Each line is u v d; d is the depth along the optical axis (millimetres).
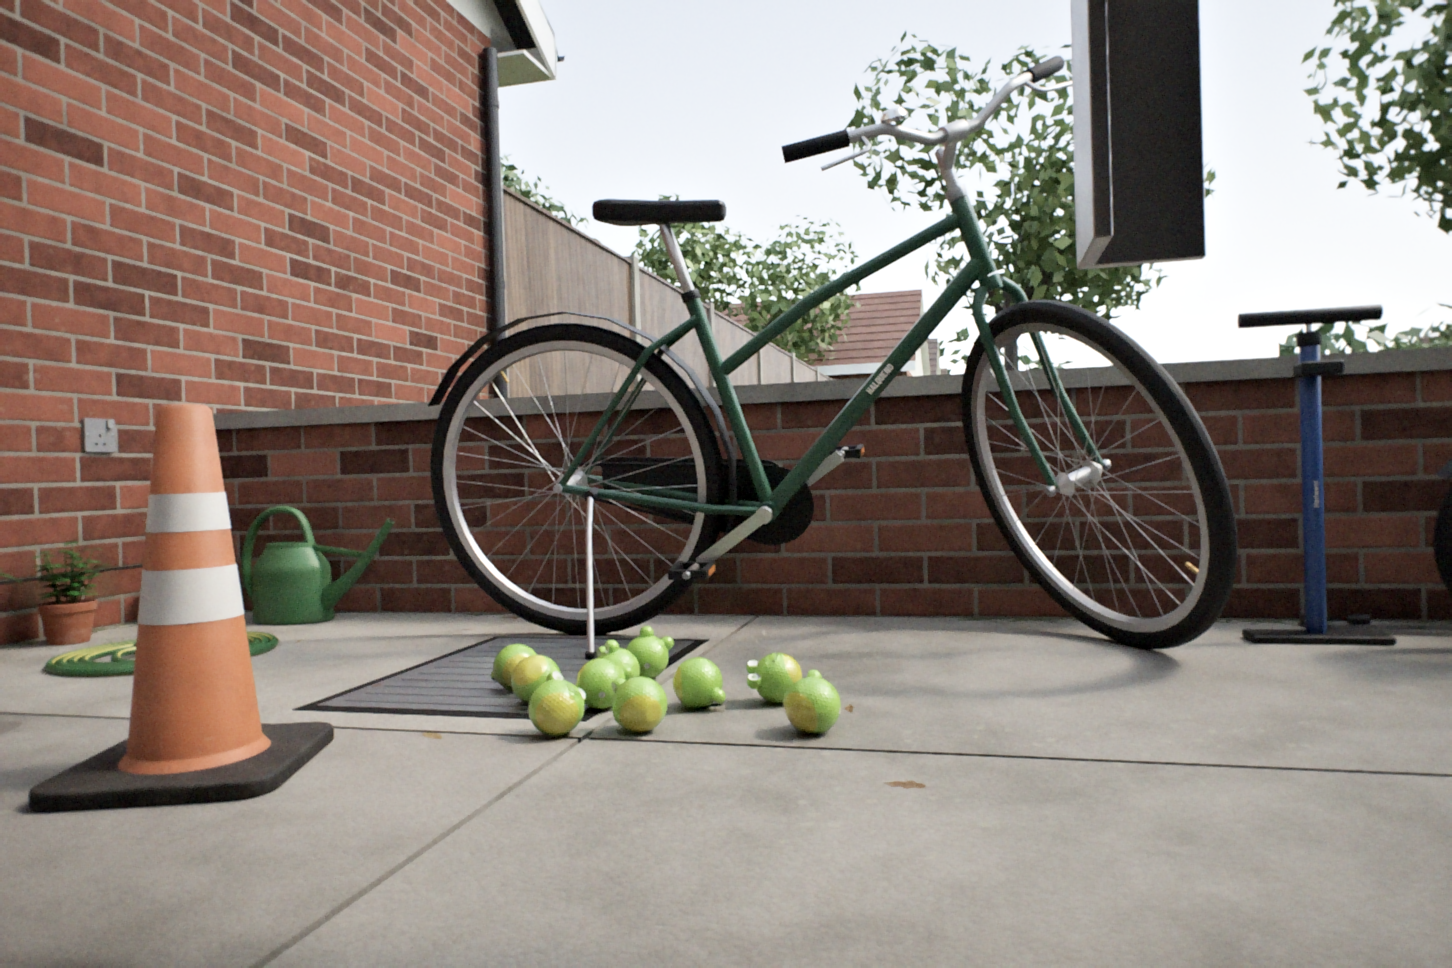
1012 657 1723
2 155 2220
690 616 2332
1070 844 875
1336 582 1991
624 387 1930
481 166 4410
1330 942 686
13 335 2234
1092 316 1546
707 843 904
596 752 1212
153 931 759
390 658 1900
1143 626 1737
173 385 2677
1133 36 689
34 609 2265
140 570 2554
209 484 1170
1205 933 704
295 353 3163
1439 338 4424
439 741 1285
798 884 808
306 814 1017
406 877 847
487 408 2456
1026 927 721
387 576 2555
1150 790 1011
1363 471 1975
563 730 1274
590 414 2401
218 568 1165
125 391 2525
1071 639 1879
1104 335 1517
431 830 959
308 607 2400
